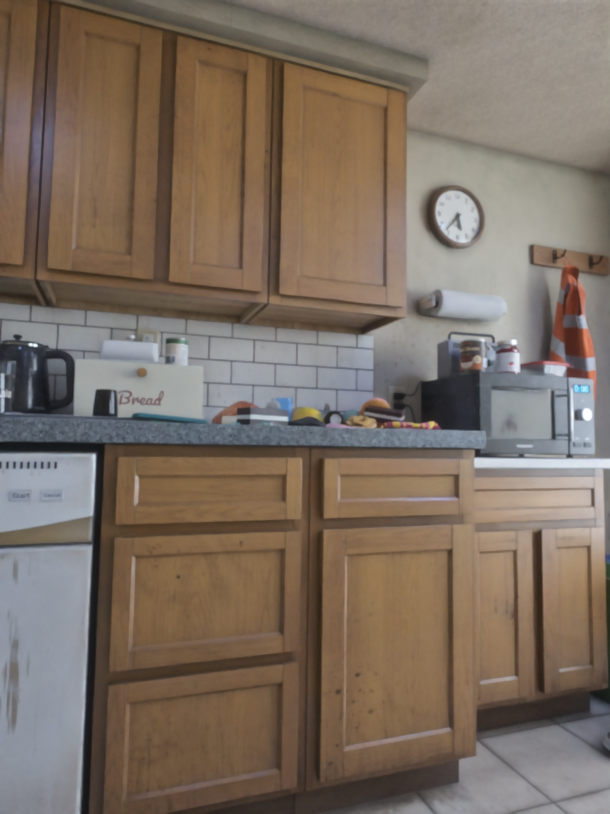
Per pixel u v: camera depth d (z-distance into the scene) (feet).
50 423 3.509
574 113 6.649
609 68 5.854
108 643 3.637
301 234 5.326
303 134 5.403
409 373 6.824
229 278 5.033
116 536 3.697
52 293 5.206
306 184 5.379
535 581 5.612
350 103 5.602
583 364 7.054
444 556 4.477
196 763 3.729
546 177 7.772
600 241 8.035
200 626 3.798
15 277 4.515
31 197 4.583
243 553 3.931
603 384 7.872
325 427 4.138
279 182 5.333
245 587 3.919
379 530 4.272
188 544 3.784
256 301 5.176
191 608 3.786
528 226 7.606
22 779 3.348
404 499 4.373
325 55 5.406
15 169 4.493
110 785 3.522
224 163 5.114
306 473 4.175
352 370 6.539
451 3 5.029
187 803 3.671
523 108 6.568
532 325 7.515
